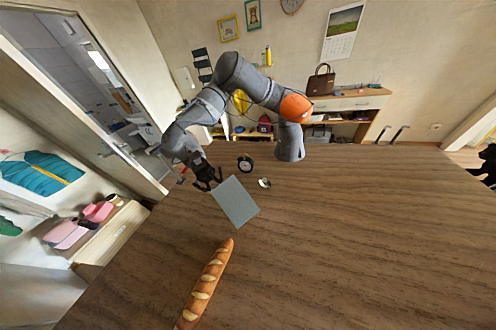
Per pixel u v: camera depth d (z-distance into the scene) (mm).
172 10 1573
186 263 545
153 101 1917
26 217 1045
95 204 1420
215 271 472
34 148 1053
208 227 647
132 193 1752
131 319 446
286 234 563
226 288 465
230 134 2507
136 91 1697
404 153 788
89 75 2540
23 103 817
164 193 1206
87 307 491
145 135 2852
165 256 580
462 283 384
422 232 489
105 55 1417
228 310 423
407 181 651
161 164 2514
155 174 2299
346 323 366
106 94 2775
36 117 924
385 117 1670
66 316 482
